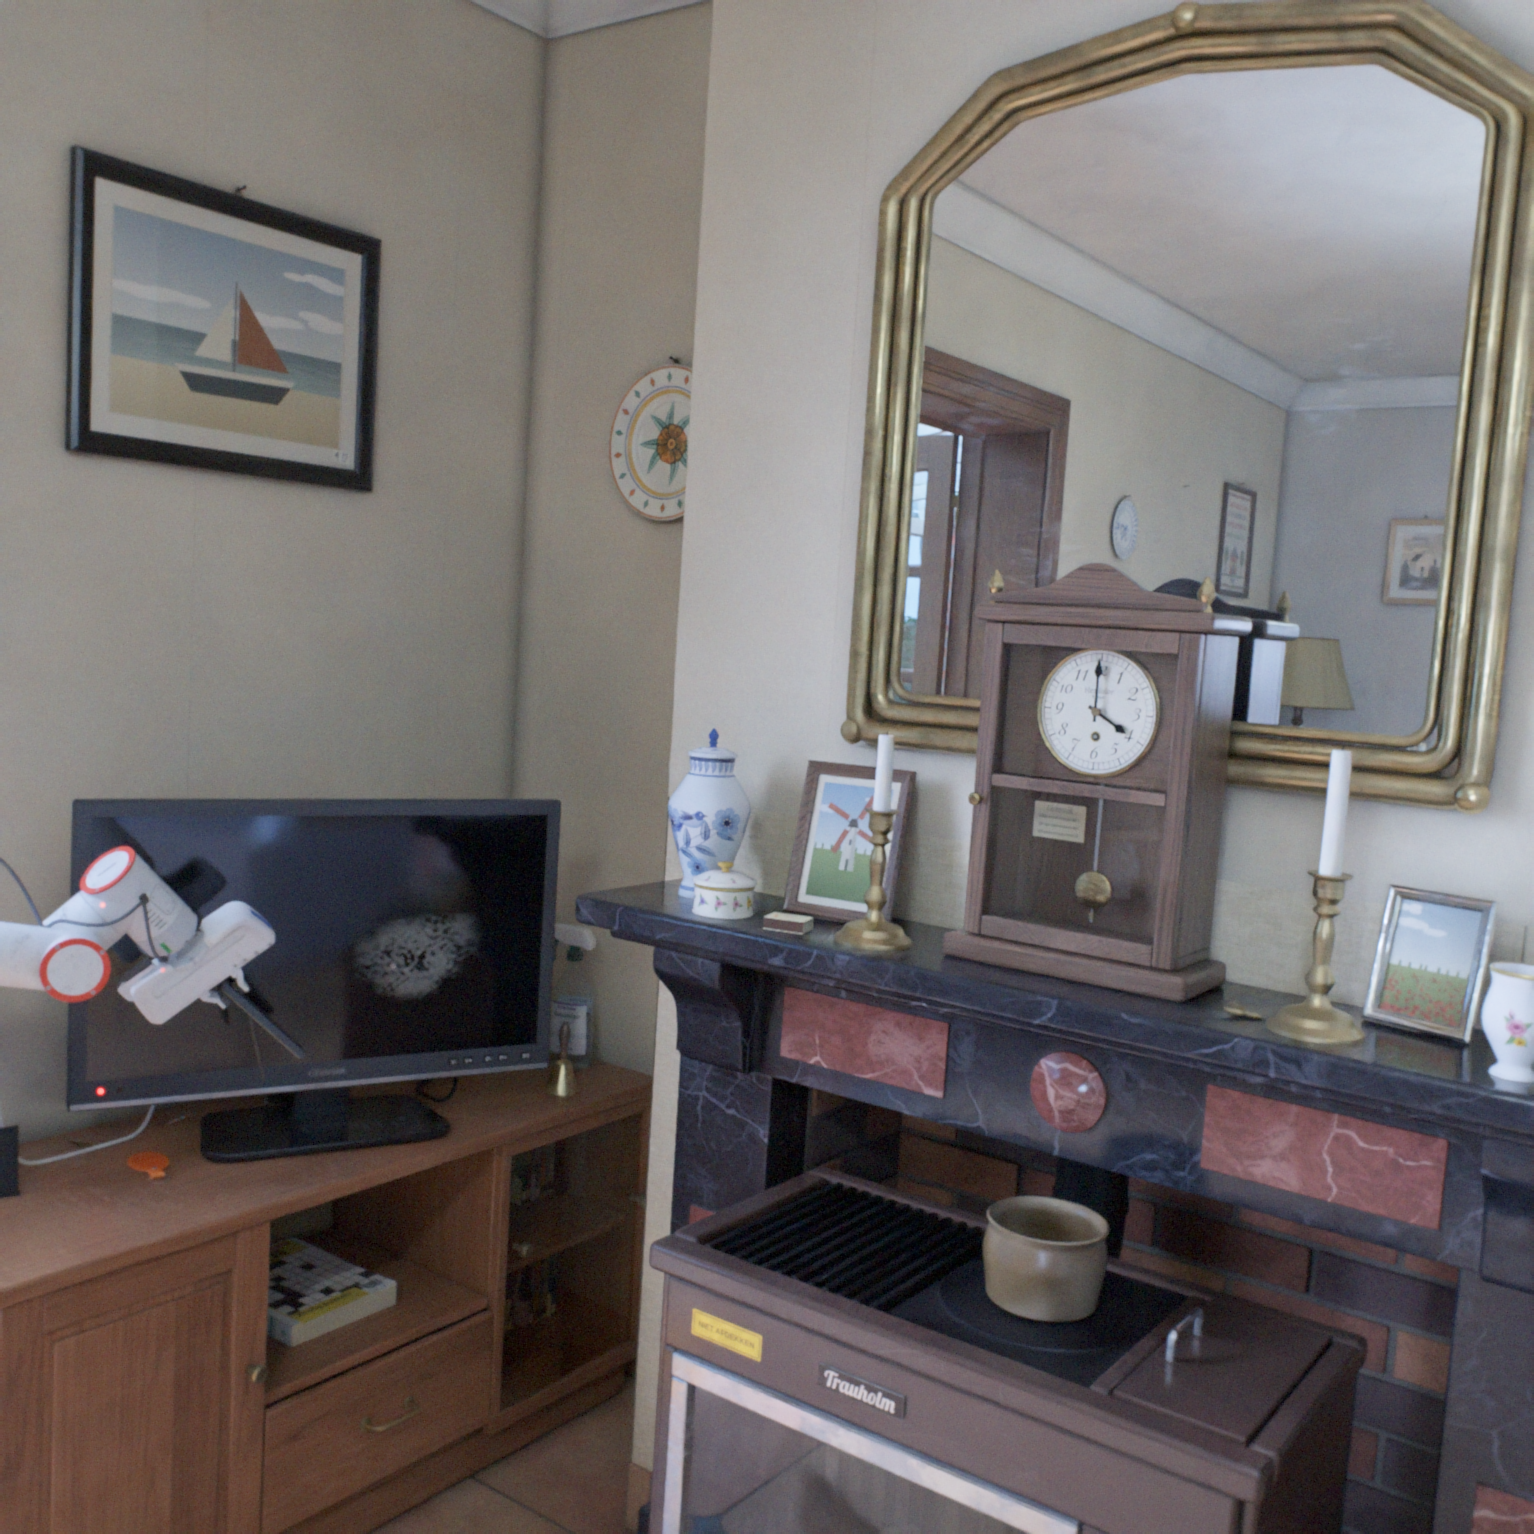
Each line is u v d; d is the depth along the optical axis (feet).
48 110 7.128
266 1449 7.110
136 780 7.859
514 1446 8.643
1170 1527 4.667
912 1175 7.921
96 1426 6.371
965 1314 5.400
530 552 9.890
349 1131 7.789
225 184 7.910
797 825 6.816
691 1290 5.779
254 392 8.153
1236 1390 4.945
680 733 7.586
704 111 8.904
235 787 8.345
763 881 7.319
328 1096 7.932
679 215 9.045
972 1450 5.073
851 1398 5.344
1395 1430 6.496
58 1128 7.713
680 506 9.034
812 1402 5.460
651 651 9.309
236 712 8.300
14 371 7.129
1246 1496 4.487
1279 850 5.836
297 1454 7.261
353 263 8.581
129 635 7.742
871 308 6.827
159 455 7.693
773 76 7.095
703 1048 6.991
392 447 8.970
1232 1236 6.892
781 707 7.210
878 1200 6.479
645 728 9.362
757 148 7.166
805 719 7.130
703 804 6.890
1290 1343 5.311
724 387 7.337
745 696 7.335
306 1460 7.310
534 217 9.692
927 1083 6.382
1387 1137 5.284
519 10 9.336
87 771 7.635
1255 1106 5.556
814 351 7.019
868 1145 7.678
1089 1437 4.786
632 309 9.292
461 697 9.622
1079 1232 5.667
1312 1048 4.990
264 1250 6.969
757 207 7.179
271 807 7.534
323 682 8.748
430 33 8.875
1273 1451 4.599
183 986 6.779
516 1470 8.478
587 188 9.472
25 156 7.065
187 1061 7.474
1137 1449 4.687
